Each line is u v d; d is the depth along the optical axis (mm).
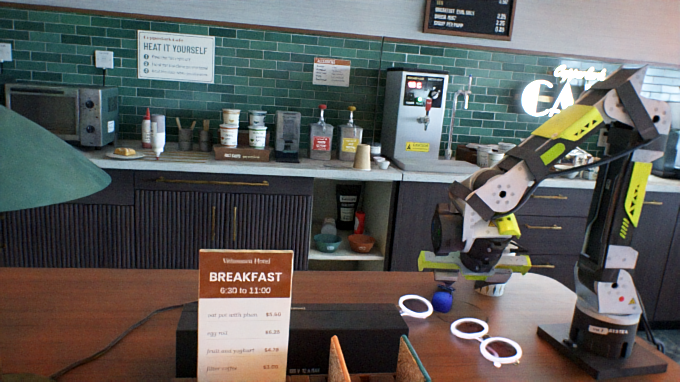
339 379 533
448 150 2589
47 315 792
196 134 2703
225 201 2221
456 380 701
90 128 2161
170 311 837
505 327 872
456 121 2920
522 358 773
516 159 726
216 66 2639
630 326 754
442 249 730
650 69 3042
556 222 2509
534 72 2928
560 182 2412
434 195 2370
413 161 2439
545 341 832
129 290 904
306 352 641
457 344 801
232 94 2685
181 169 2112
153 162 2089
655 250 2645
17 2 2433
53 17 2464
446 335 828
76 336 739
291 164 2285
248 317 557
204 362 560
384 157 2727
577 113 704
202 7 2571
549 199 2473
